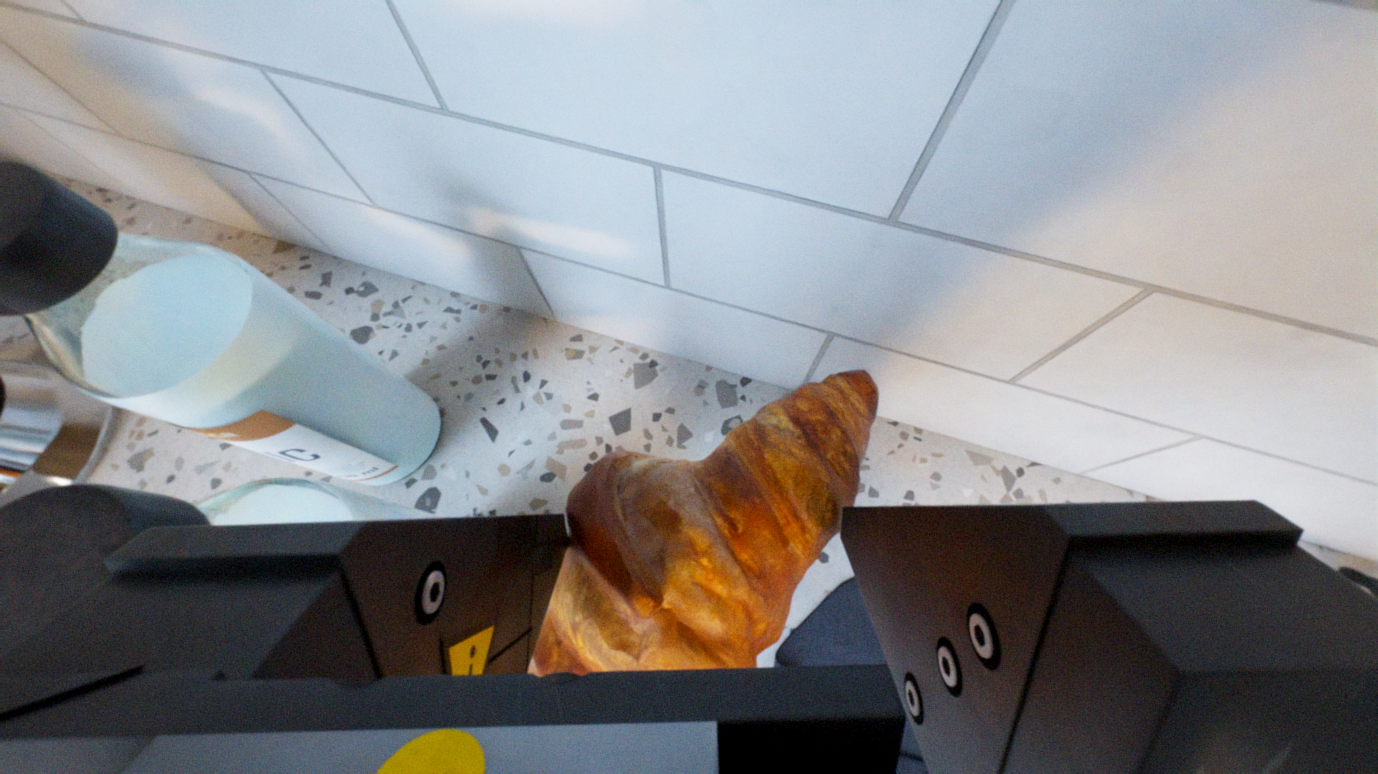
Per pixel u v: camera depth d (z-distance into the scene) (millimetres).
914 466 275
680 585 125
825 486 142
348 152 216
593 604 132
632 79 140
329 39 162
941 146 129
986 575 72
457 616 81
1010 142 122
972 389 230
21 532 87
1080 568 54
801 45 117
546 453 277
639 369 298
